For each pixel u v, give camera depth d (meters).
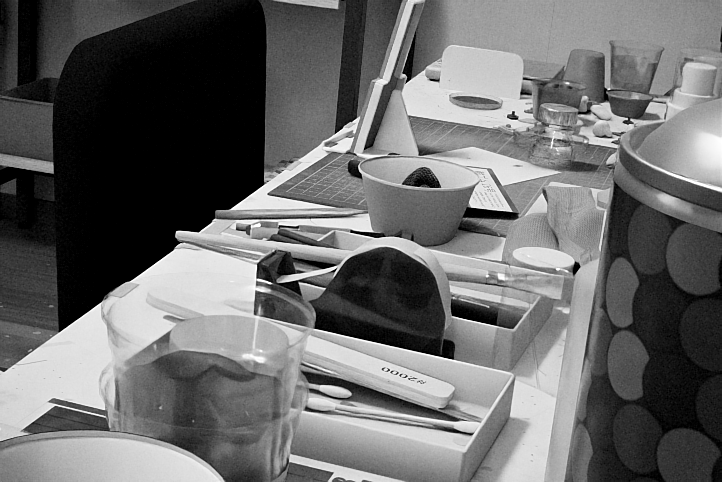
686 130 0.218
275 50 2.692
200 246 0.638
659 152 0.219
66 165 0.862
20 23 2.768
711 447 0.209
